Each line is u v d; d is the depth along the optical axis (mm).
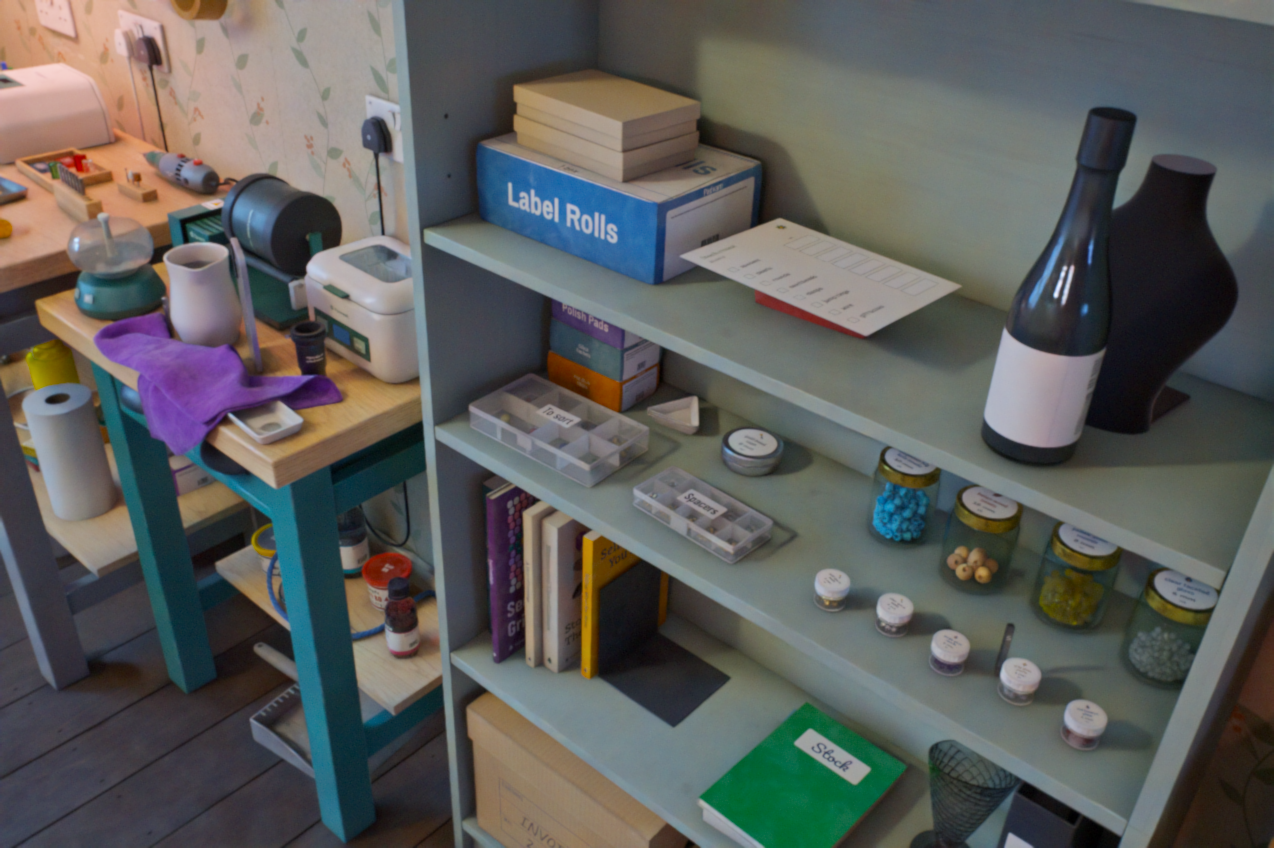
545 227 1150
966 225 1065
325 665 1544
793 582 1096
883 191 1110
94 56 2186
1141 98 918
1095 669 1009
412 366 1438
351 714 1625
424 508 2000
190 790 1806
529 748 1485
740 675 1488
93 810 1766
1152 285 840
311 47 1699
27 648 2063
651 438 1309
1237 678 936
